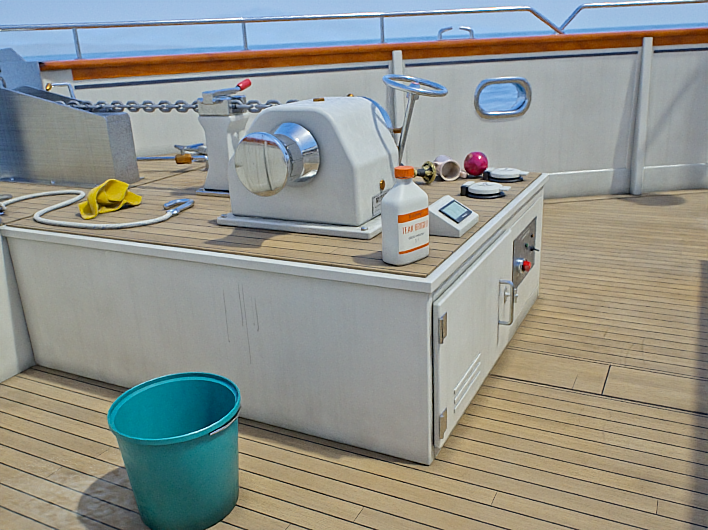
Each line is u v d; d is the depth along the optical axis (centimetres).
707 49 353.7
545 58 347.2
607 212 340.4
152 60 289.8
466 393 158.2
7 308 193.2
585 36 344.3
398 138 341.0
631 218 327.7
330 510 134.3
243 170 151.9
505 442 153.7
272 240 161.1
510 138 358.5
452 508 133.2
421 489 139.2
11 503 141.2
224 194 209.3
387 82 166.7
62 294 186.5
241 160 151.3
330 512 133.8
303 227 164.7
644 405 165.9
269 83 315.8
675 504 131.2
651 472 140.9
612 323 212.7
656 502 132.0
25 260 189.3
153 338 174.8
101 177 234.8
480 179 217.0
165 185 232.6
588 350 195.7
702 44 352.8
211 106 203.9
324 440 158.0
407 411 144.3
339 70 325.7
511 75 347.6
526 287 217.2
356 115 164.0
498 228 176.5
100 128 227.5
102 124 226.4
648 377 178.7
